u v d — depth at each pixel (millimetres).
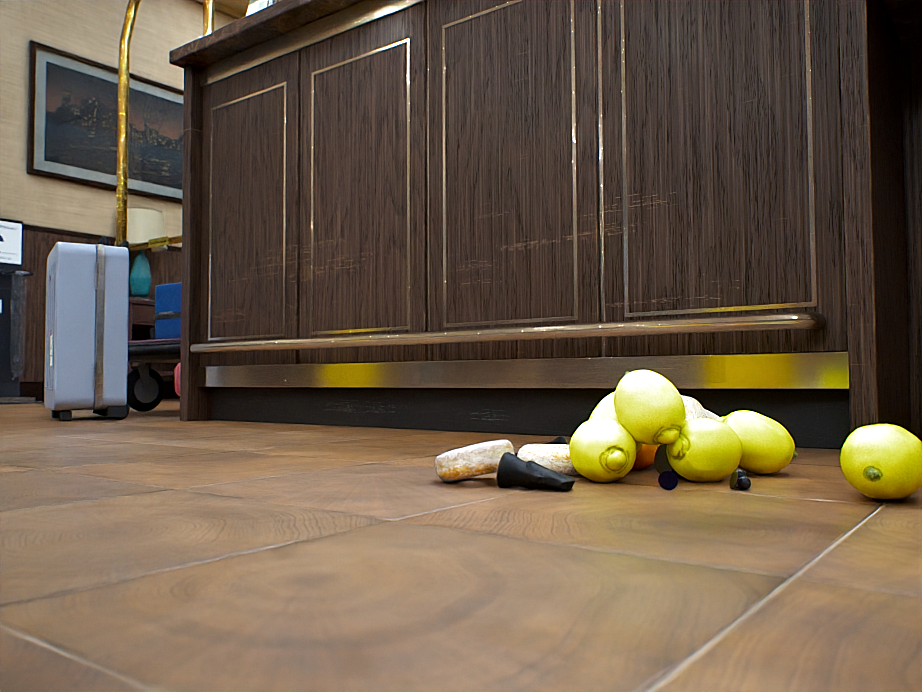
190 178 2284
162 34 5043
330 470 1010
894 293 1335
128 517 670
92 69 4648
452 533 594
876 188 1220
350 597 420
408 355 1790
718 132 1368
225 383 2198
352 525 628
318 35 2006
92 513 691
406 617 385
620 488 833
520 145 1620
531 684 300
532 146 1602
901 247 1419
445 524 631
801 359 1268
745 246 1333
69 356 2256
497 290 1643
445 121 1744
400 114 1831
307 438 1565
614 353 1475
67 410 2280
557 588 437
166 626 372
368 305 1873
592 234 1511
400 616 386
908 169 1463
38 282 4365
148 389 2975
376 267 1861
